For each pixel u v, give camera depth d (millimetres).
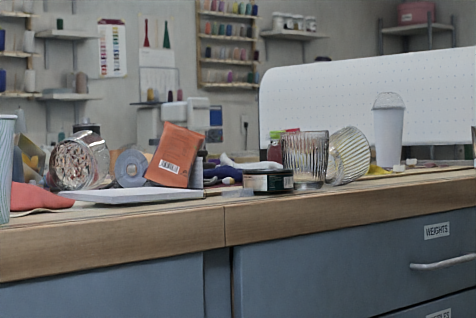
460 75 2330
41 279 1012
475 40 7193
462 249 1705
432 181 1631
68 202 1238
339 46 7001
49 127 5013
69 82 5048
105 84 5313
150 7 5576
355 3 7163
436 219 1636
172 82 5706
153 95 5243
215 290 1241
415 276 1582
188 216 1172
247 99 6220
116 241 1084
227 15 5958
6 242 972
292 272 1335
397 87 2468
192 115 5154
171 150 1484
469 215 1726
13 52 4760
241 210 1246
